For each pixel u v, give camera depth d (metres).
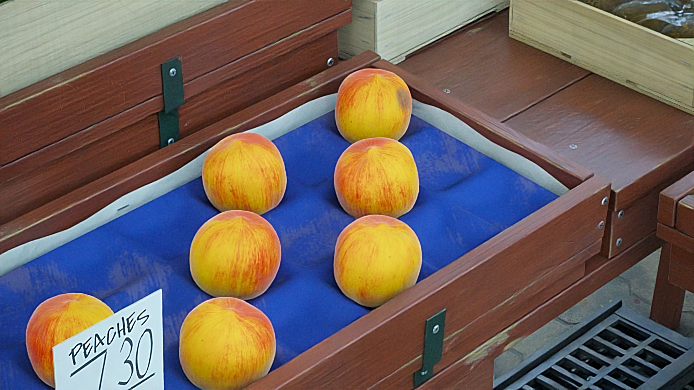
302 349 1.330
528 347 2.814
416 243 1.362
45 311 1.257
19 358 1.289
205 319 1.259
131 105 1.469
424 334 1.361
